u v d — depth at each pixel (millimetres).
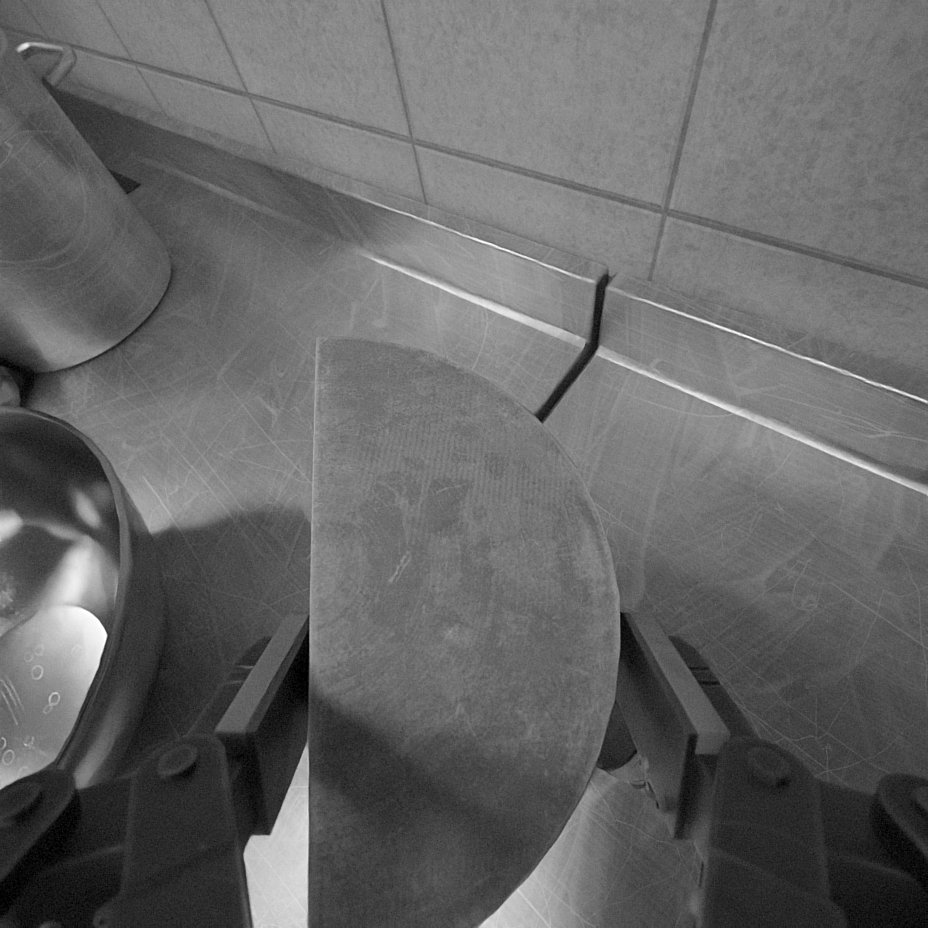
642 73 245
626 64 246
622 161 285
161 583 267
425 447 122
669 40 228
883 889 62
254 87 437
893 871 61
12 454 312
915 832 61
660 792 88
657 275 328
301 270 478
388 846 85
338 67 361
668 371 349
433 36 298
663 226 299
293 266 483
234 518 354
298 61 381
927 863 58
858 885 63
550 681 99
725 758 71
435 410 128
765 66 214
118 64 551
